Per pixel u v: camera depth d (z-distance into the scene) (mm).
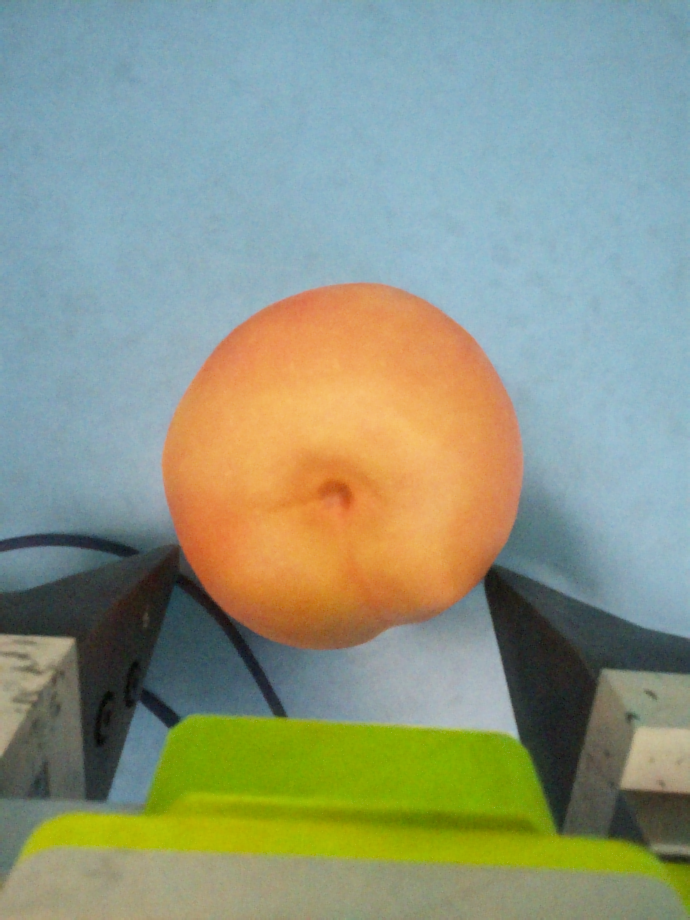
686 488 187
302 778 54
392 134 188
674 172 189
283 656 183
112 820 51
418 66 188
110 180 185
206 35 187
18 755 73
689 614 186
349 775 55
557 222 188
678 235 189
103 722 101
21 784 75
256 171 186
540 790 60
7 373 183
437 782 55
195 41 187
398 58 188
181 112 186
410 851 51
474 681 184
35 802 66
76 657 89
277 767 55
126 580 118
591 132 189
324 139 187
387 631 184
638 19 190
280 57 187
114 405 183
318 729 60
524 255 188
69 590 110
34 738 77
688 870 75
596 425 187
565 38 190
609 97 190
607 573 186
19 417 183
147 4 187
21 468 182
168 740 62
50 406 183
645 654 99
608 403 187
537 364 187
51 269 184
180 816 52
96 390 183
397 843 51
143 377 184
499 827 53
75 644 88
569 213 188
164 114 186
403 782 55
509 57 189
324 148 187
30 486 182
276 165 186
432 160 188
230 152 186
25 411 183
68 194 185
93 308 184
